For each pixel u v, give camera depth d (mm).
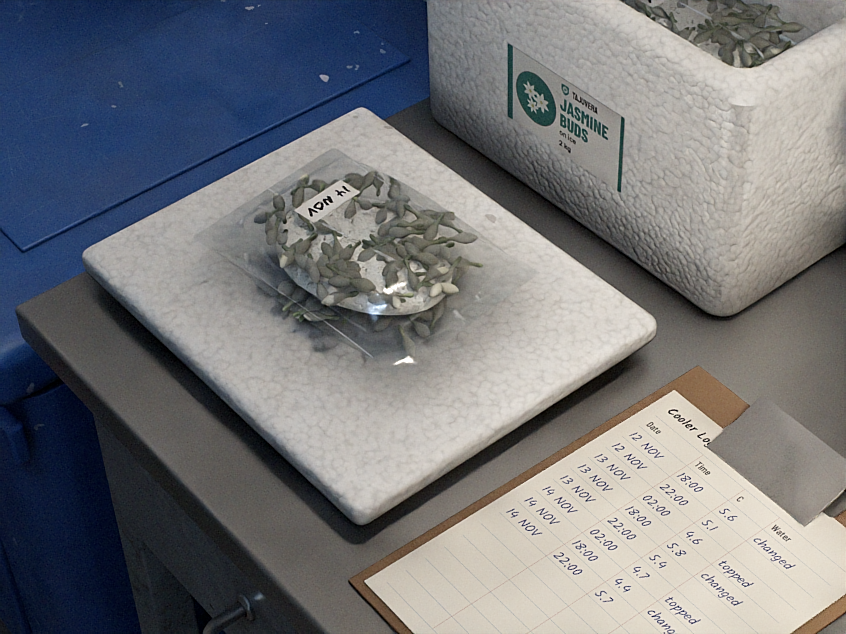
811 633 1003
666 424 1117
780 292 1205
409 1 1557
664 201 1167
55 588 1483
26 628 1626
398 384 1113
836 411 1126
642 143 1157
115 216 1367
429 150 1326
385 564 1049
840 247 1234
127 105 1461
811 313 1189
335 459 1071
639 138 1157
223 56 1504
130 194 1380
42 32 1545
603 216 1229
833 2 1273
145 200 1379
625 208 1205
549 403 1114
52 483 1384
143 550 1360
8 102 1470
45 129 1442
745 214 1127
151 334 1198
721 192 1117
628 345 1139
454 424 1087
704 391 1138
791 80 1082
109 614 1512
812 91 1101
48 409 1330
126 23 1550
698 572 1035
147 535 1269
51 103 1467
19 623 1621
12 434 1312
